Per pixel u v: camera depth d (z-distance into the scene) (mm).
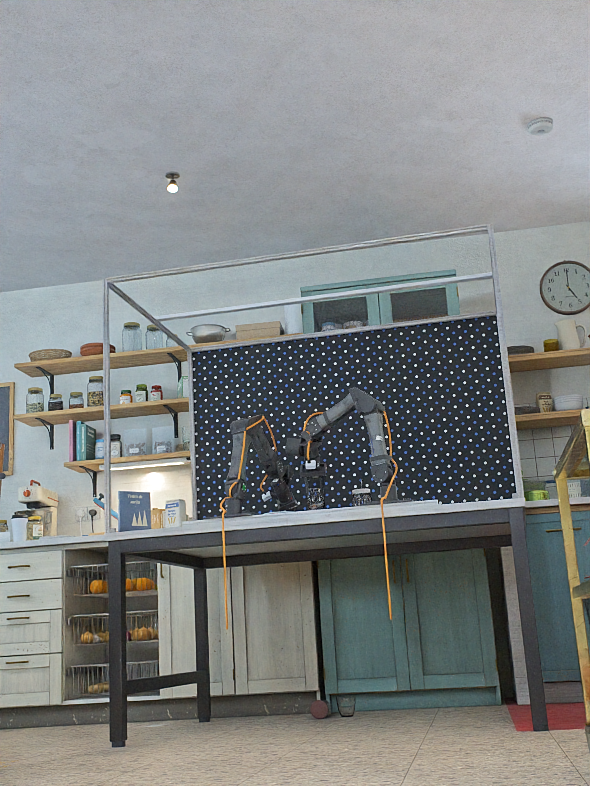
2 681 4890
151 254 5621
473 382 4643
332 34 3687
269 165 4659
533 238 5552
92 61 3769
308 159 4623
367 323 5448
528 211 5342
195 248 5572
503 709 4253
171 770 2772
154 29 3597
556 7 3611
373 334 4807
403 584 4669
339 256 5732
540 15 3652
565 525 2393
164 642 4784
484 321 4698
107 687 4998
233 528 3634
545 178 4964
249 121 4259
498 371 4628
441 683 4536
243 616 4746
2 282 5912
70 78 3871
